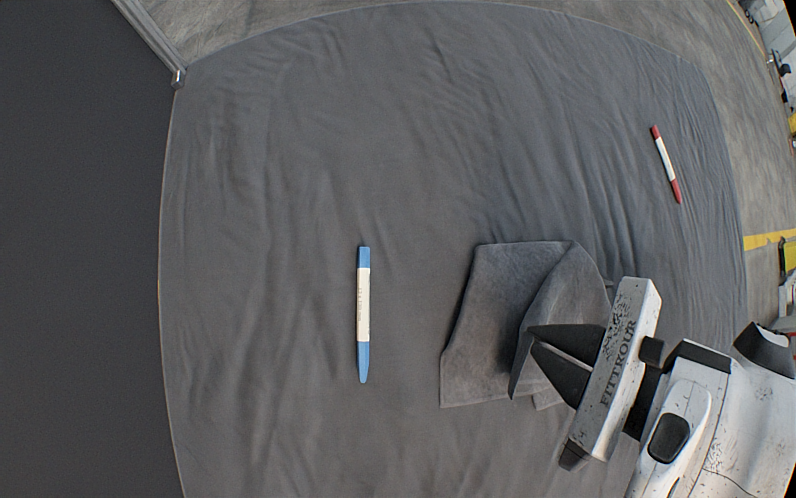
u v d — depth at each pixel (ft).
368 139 1.153
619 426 0.405
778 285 3.476
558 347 0.776
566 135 1.145
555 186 1.117
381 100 1.174
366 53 1.206
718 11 5.135
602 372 0.455
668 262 1.061
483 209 1.111
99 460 0.539
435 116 1.160
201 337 1.071
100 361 0.668
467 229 1.103
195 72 1.236
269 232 1.118
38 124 0.364
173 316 1.084
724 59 4.659
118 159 0.834
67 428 0.425
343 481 0.996
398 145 1.148
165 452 0.939
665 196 1.103
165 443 0.956
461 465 0.995
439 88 1.176
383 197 1.124
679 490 0.284
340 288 1.086
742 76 4.643
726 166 1.123
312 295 1.085
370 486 0.993
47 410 0.351
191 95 1.218
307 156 1.151
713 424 0.246
